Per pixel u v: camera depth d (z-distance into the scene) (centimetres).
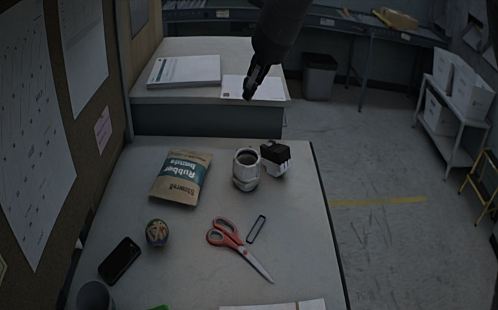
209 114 98.8
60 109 50.5
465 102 189.0
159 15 131.9
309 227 72.5
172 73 104.3
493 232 152.2
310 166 90.0
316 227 72.5
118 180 82.3
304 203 78.6
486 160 186.9
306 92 305.6
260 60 50.7
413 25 266.0
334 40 320.3
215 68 107.7
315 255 66.2
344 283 60.1
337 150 247.1
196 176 79.9
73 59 54.1
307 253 66.7
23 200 37.2
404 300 140.3
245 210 76.5
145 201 77.0
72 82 54.7
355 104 310.6
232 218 74.4
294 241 69.4
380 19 275.9
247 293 59.1
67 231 53.2
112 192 78.6
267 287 60.2
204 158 86.3
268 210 76.7
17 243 34.5
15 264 33.1
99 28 65.7
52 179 47.7
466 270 145.4
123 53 91.0
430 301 135.7
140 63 110.0
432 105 245.1
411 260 160.9
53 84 46.8
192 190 76.7
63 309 52.4
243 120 99.8
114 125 81.5
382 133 270.6
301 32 317.8
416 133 275.1
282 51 48.5
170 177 78.6
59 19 46.0
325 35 318.0
